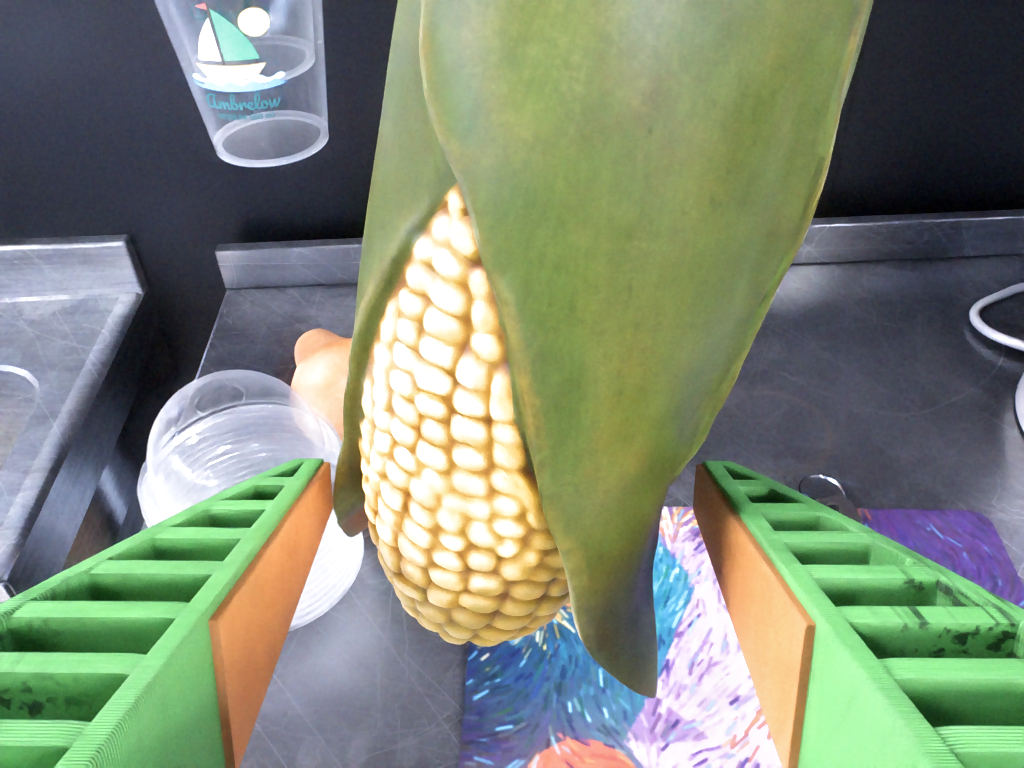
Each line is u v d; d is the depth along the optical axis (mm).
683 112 90
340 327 628
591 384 101
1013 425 535
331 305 648
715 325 107
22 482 544
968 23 595
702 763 379
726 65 90
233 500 117
